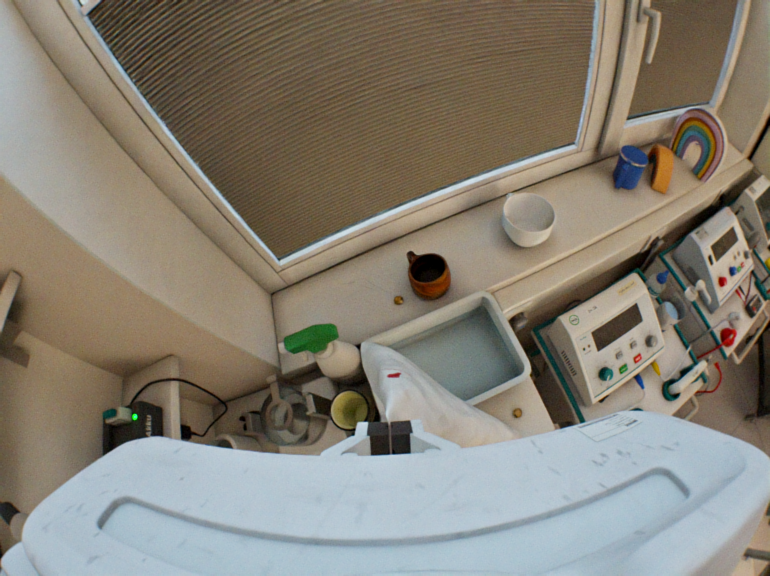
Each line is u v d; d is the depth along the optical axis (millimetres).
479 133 545
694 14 264
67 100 194
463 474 67
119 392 429
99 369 400
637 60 396
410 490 62
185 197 440
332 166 521
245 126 395
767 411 557
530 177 685
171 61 266
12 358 208
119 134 297
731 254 514
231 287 562
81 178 230
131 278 297
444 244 684
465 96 471
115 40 195
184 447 76
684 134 563
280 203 549
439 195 659
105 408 377
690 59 397
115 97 252
